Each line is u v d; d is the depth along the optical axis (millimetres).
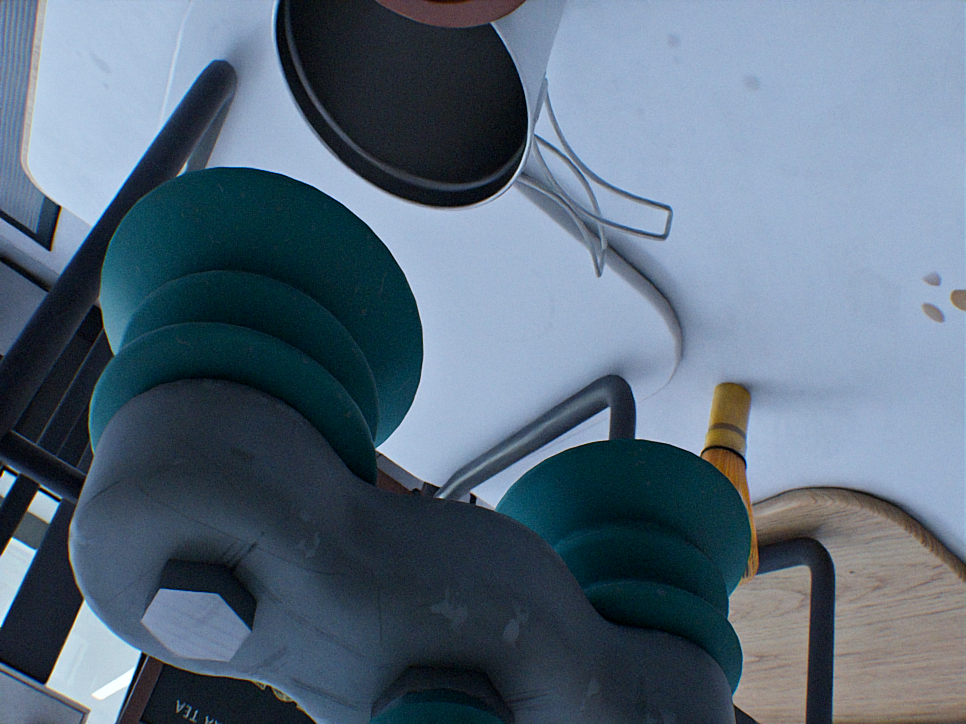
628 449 98
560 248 585
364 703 82
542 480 100
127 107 649
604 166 538
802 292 560
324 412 76
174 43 584
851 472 679
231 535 68
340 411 76
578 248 579
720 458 650
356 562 73
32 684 2138
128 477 67
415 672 78
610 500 99
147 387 74
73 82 648
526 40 370
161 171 478
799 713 1021
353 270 83
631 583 91
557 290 617
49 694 2152
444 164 447
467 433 804
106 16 587
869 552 727
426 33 482
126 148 685
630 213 559
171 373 73
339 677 79
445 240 618
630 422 616
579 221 448
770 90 463
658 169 526
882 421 624
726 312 596
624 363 652
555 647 77
